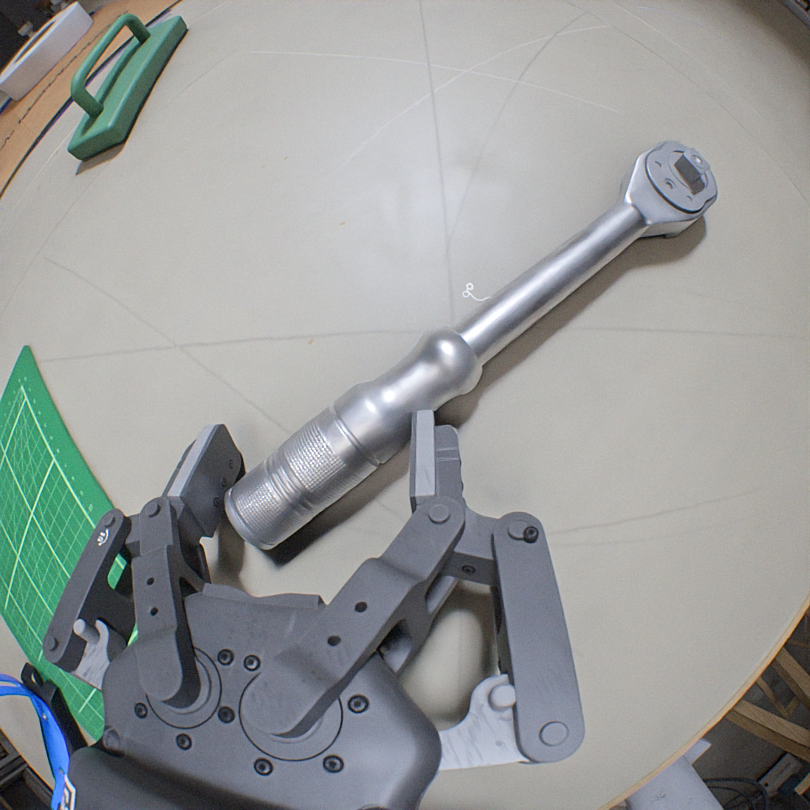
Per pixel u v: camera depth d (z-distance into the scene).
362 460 0.126
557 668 0.060
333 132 0.160
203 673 0.064
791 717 0.806
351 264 0.155
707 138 0.148
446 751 0.055
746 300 0.143
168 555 0.085
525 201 0.152
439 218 0.154
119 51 0.187
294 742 0.053
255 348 0.156
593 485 0.144
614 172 0.151
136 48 0.157
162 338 0.159
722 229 0.145
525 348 0.149
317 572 0.149
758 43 0.149
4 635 0.161
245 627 0.075
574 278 0.129
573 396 0.147
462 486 0.110
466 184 0.154
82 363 0.163
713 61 0.151
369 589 0.075
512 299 0.128
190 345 0.158
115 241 0.166
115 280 0.164
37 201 0.178
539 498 0.145
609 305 0.147
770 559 0.133
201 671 0.064
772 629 0.129
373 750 0.052
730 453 0.140
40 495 0.158
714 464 0.140
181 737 0.051
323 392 0.153
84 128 0.153
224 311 0.158
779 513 0.135
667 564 0.139
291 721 0.051
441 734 0.058
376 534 0.148
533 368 0.148
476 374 0.129
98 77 0.186
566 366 0.147
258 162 0.162
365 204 0.156
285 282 0.157
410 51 0.162
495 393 0.149
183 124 0.169
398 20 0.165
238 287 0.158
